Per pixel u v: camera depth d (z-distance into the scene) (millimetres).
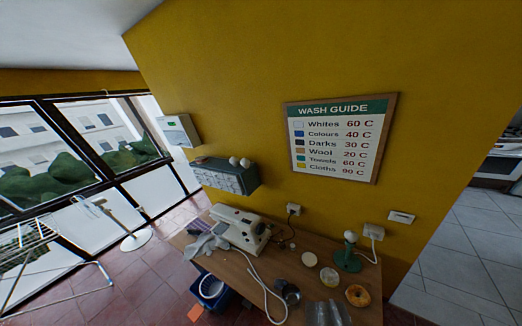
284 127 766
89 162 1715
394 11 410
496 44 364
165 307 1302
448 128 482
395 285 1011
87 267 1742
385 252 895
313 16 492
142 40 910
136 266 1677
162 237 2000
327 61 538
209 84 847
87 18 761
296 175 903
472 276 1229
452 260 1348
